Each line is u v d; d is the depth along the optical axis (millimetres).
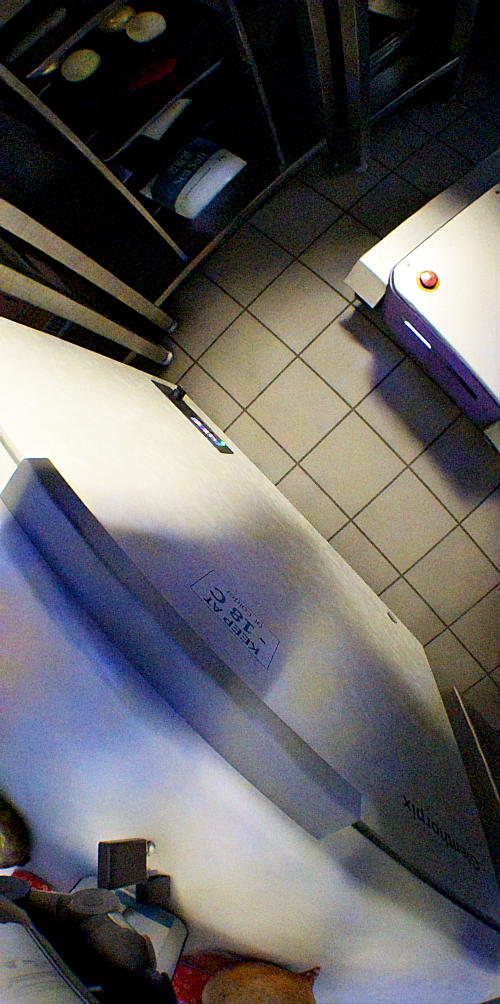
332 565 818
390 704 472
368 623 692
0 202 418
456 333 637
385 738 385
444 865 260
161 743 198
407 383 924
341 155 878
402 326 764
